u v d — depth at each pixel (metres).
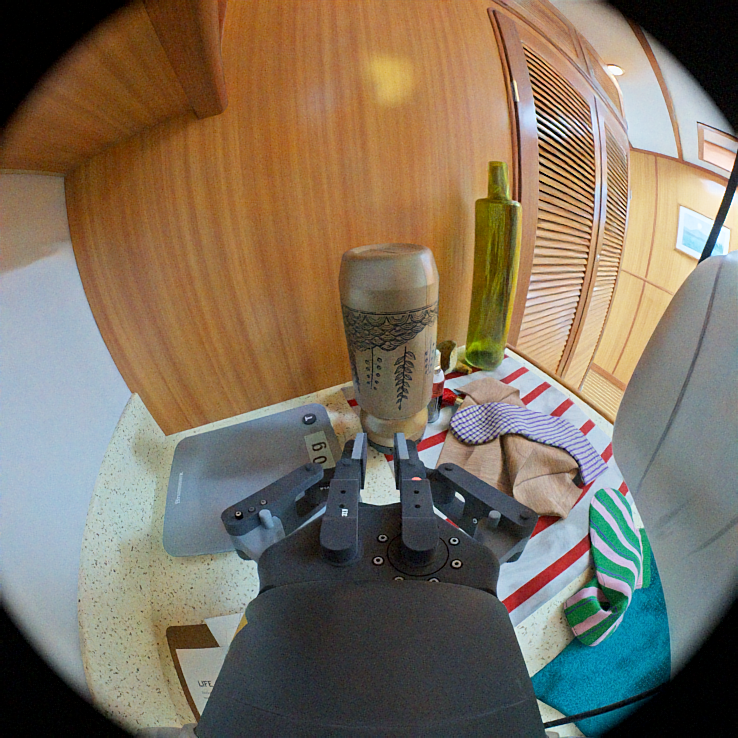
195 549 0.157
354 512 0.083
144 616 0.083
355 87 0.170
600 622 0.058
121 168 0.118
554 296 0.517
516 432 0.239
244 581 0.152
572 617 0.083
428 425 0.303
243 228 0.225
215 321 0.263
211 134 0.150
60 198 0.080
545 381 0.348
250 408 0.343
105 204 0.129
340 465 0.124
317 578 0.058
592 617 0.067
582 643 0.058
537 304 0.493
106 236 0.148
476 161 0.273
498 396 0.310
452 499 0.115
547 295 0.508
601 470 0.195
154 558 0.148
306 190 0.229
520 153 0.274
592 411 0.279
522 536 0.071
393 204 0.275
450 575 0.057
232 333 0.280
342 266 0.159
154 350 0.241
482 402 0.311
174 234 0.192
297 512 0.111
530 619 0.102
